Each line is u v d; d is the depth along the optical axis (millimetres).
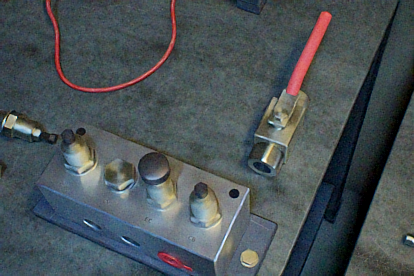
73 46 725
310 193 617
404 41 1063
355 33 707
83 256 600
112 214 530
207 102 676
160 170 486
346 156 1256
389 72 1145
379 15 717
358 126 1153
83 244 606
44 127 674
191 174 544
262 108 668
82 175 550
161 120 669
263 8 734
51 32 737
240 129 657
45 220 619
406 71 1123
